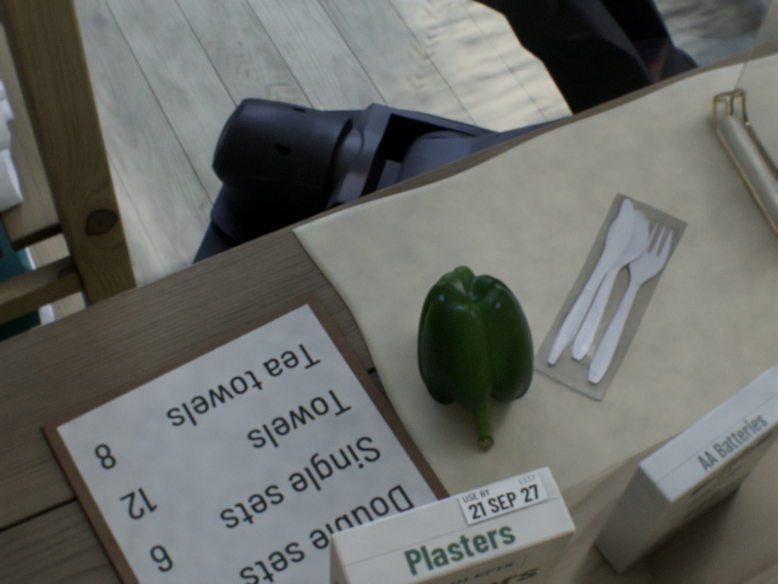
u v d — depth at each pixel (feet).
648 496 1.349
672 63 4.767
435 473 2.985
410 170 5.696
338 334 3.155
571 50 4.464
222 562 2.845
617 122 3.554
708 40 7.666
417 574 1.169
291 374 3.092
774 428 1.379
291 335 3.145
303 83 7.315
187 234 6.758
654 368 3.166
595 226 3.372
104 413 3.014
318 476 2.962
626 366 3.165
